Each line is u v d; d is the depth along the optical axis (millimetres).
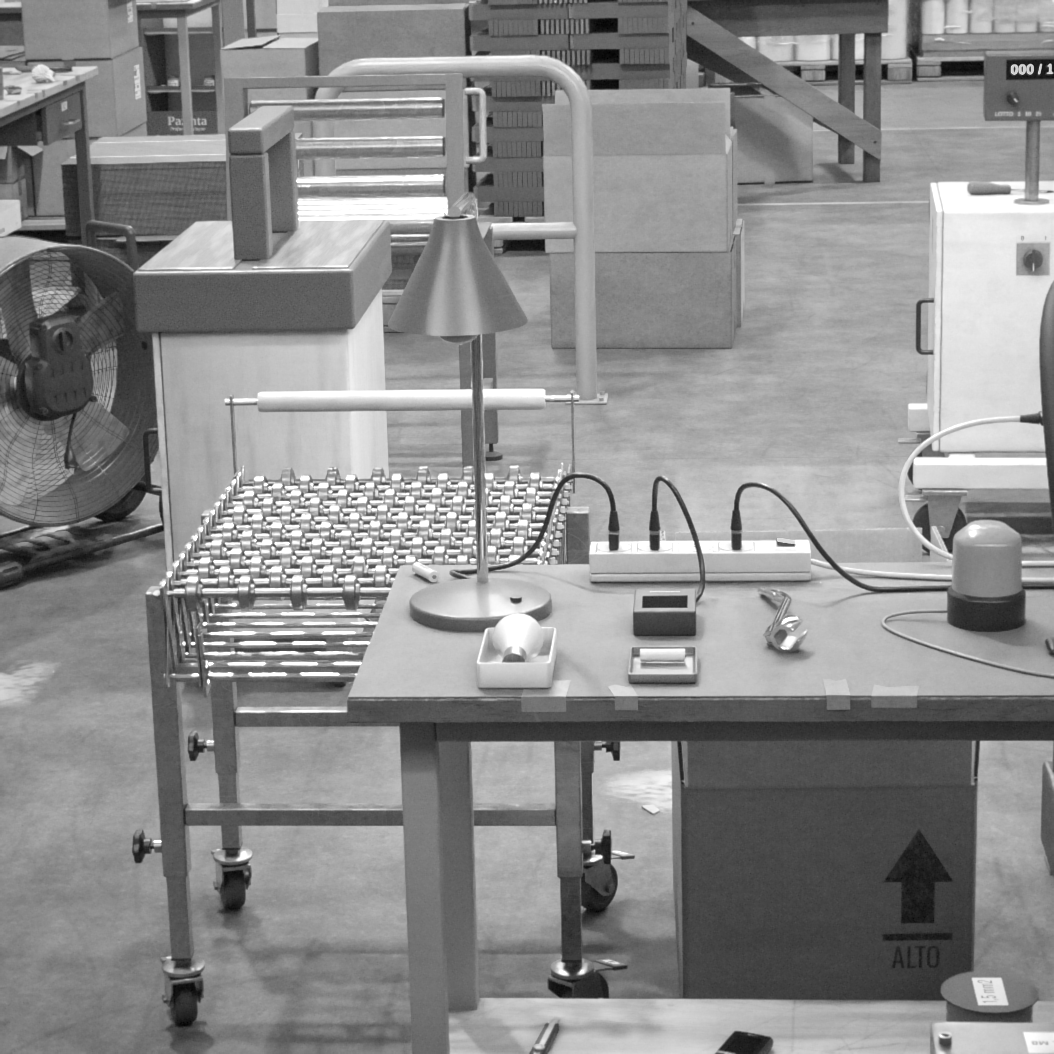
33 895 4291
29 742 5007
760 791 3583
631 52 10152
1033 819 4501
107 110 10556
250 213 5090
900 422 7404
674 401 7740
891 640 3015
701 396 7796
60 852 4468
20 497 6147
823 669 2920
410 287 2875
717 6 11829
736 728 2902
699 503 6599
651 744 4910
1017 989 3281
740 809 3591
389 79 6207
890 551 4111
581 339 7708
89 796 4721
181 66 11999
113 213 8843
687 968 3654
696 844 3606
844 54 12598
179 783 3687
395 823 3686
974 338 6027
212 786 4754
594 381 7747
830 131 14013
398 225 6265
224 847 4159
